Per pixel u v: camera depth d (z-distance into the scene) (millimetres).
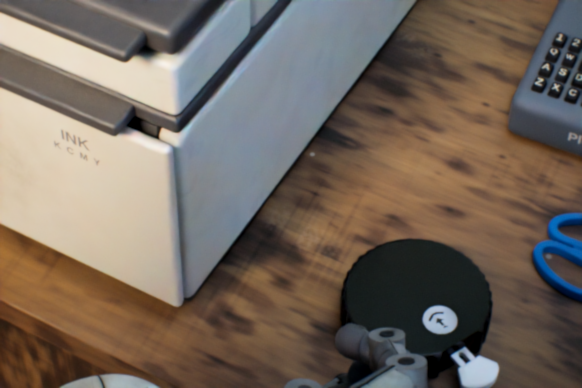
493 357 701
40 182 687
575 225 759
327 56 754
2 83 632
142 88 609
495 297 726
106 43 577
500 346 705
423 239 726
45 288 727
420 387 546
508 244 750
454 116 814
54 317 714
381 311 694
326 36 741
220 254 721
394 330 581
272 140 726
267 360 698
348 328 588
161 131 627
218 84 636
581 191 776
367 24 794
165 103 607
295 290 728
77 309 718
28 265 737
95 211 679
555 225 751
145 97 612
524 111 782
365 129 806
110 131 614
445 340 683
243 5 628
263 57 673
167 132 625
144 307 719
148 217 659
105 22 585
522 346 706
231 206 709
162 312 717
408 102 821
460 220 761
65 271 734
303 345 705
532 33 863
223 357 699
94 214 682
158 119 618
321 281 732
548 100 780
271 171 743
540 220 761
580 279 735
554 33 811
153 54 594
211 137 652
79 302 721
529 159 792
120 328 710
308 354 701
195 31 594
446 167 787
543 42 808
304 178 780
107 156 642
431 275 710
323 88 767
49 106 625
